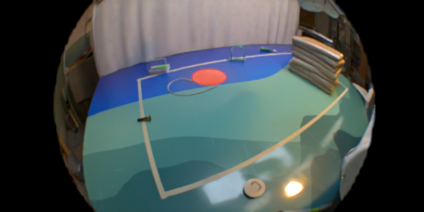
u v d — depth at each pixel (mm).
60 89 978
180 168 368
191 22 895
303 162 370
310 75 725
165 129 473
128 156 378
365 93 856
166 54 956
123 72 803
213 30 999
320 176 317
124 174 328
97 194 237
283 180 333
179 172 359
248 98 609
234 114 535
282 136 455
